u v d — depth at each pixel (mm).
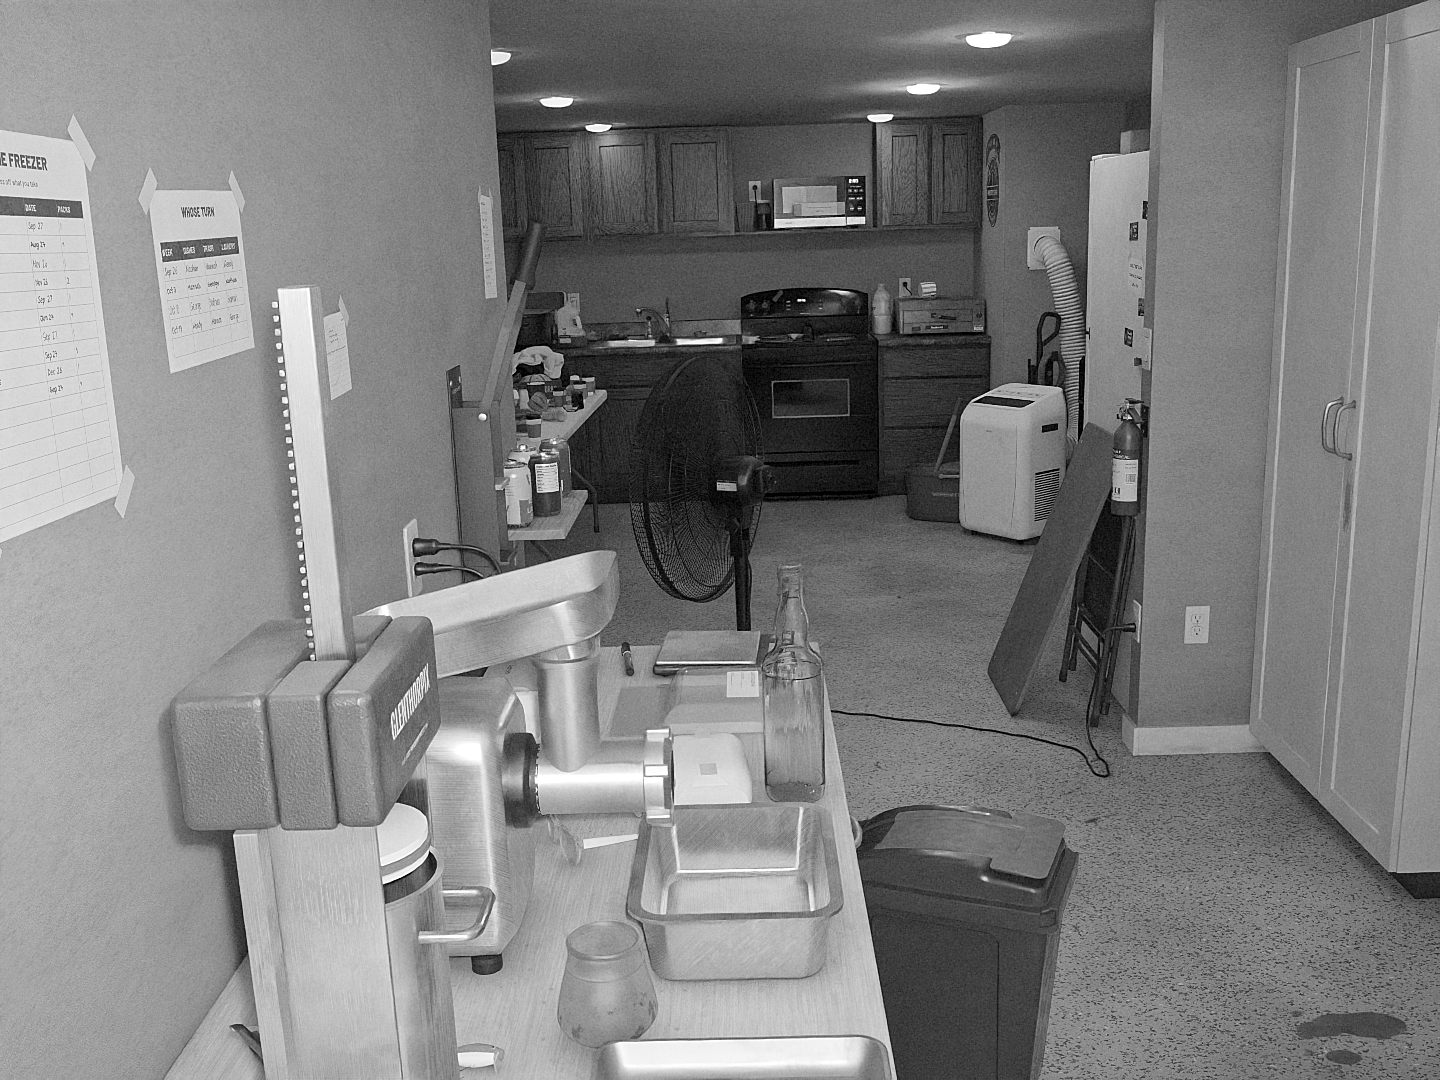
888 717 4370
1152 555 3877
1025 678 4318
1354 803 3291
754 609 5662
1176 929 3031
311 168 1619
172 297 1210
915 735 4227
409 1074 866
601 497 7904
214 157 1319
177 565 1210
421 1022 867
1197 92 3580
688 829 1442
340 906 812
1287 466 3652
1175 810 3634
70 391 1021
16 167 950
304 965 822
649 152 7639
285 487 1500
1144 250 3956
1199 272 3690
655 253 8103
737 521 4362
